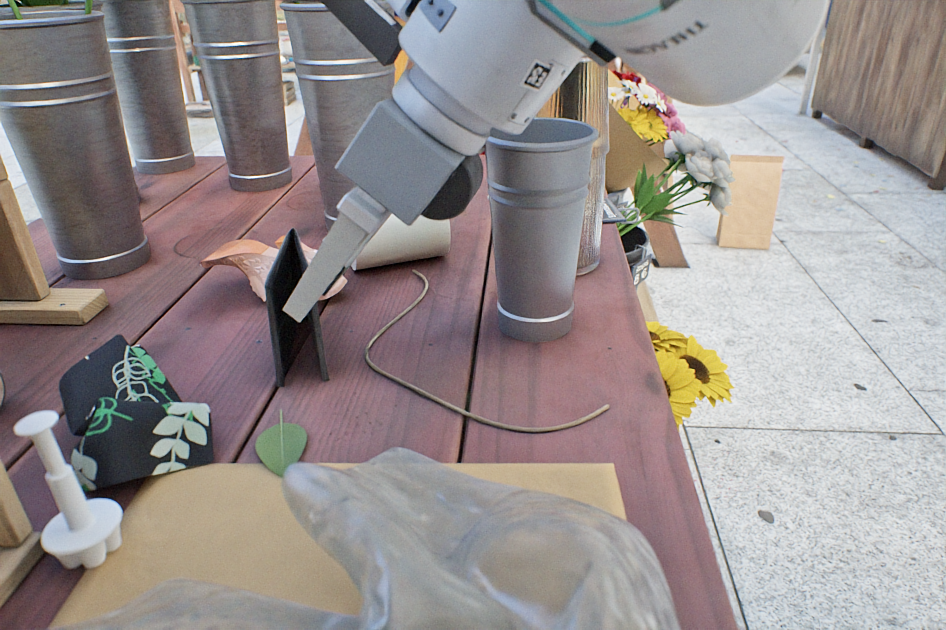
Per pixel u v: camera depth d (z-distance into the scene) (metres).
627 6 0.261
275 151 0.936
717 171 1.296
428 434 0.461
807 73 4.286
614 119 1.414
